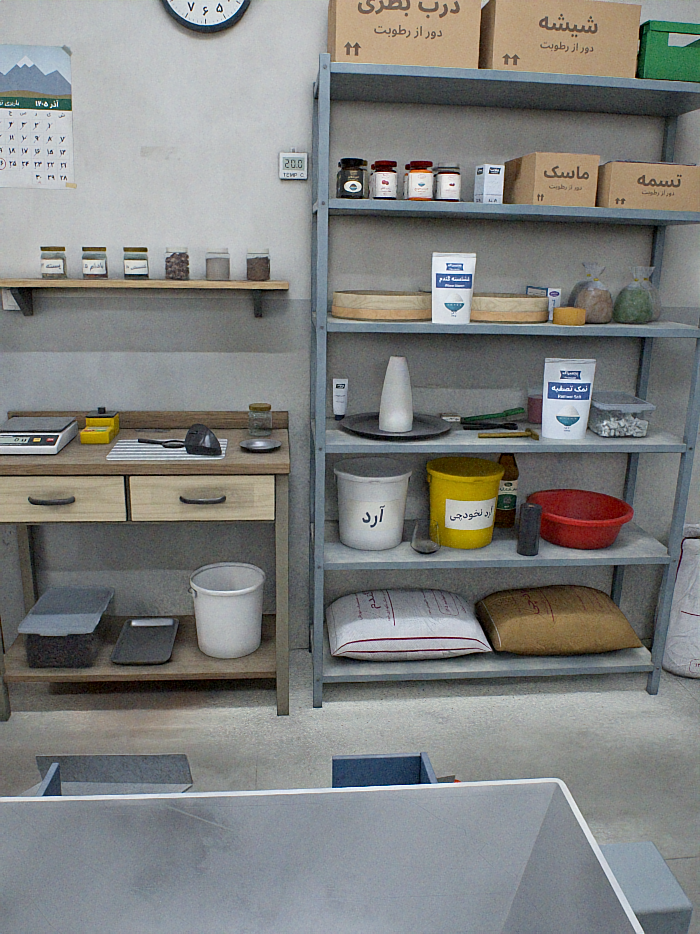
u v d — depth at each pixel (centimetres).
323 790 42.7
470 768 227.5
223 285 240.0
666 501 291.1
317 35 236.9
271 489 229.0
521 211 218.3
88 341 256.5
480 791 43.2
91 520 226.9
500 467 258.5
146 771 113.9
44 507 224.5
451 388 271.8
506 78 208.1
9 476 221.3
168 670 246.9
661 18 243.7
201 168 244.8
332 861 41.8
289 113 242.5
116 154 241.4
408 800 42.8
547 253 261.7
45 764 125.4
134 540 277.1
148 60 234.7
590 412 260.7
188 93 238.3
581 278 265.0
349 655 258.1
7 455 228.0
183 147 242.6
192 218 248.7
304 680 273.0
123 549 277.6
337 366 266.2
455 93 227.0
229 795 42.1
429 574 290.8
